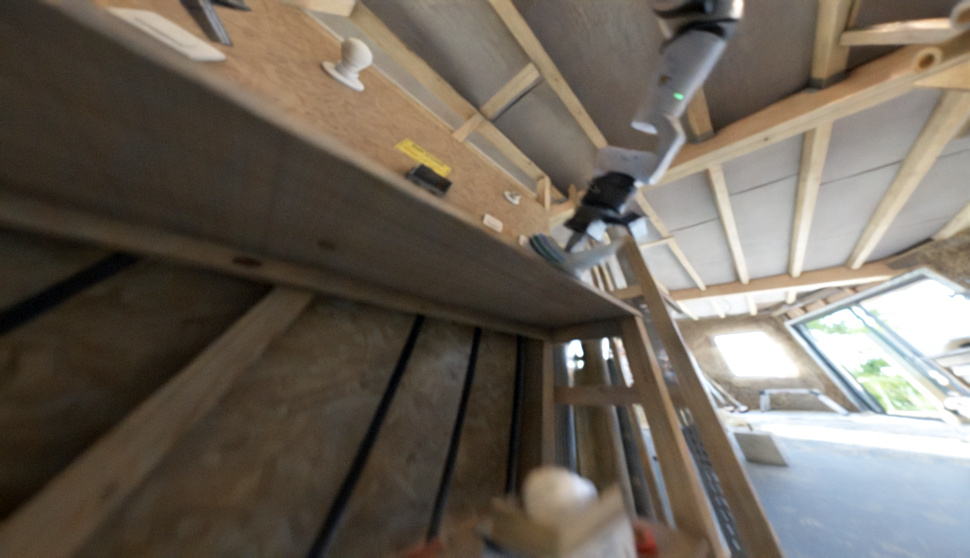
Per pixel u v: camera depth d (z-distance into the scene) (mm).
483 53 1327
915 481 1108
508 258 335
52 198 225
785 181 2060
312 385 367
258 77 466
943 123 1494
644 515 560
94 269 253
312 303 418
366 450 337
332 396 378
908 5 1095
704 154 1583
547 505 236
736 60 1308
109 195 223
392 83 963
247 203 233
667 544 305
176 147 180
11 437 212
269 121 163
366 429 388
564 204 2295
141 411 225
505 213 945
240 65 451
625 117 1615
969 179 1954
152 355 282
